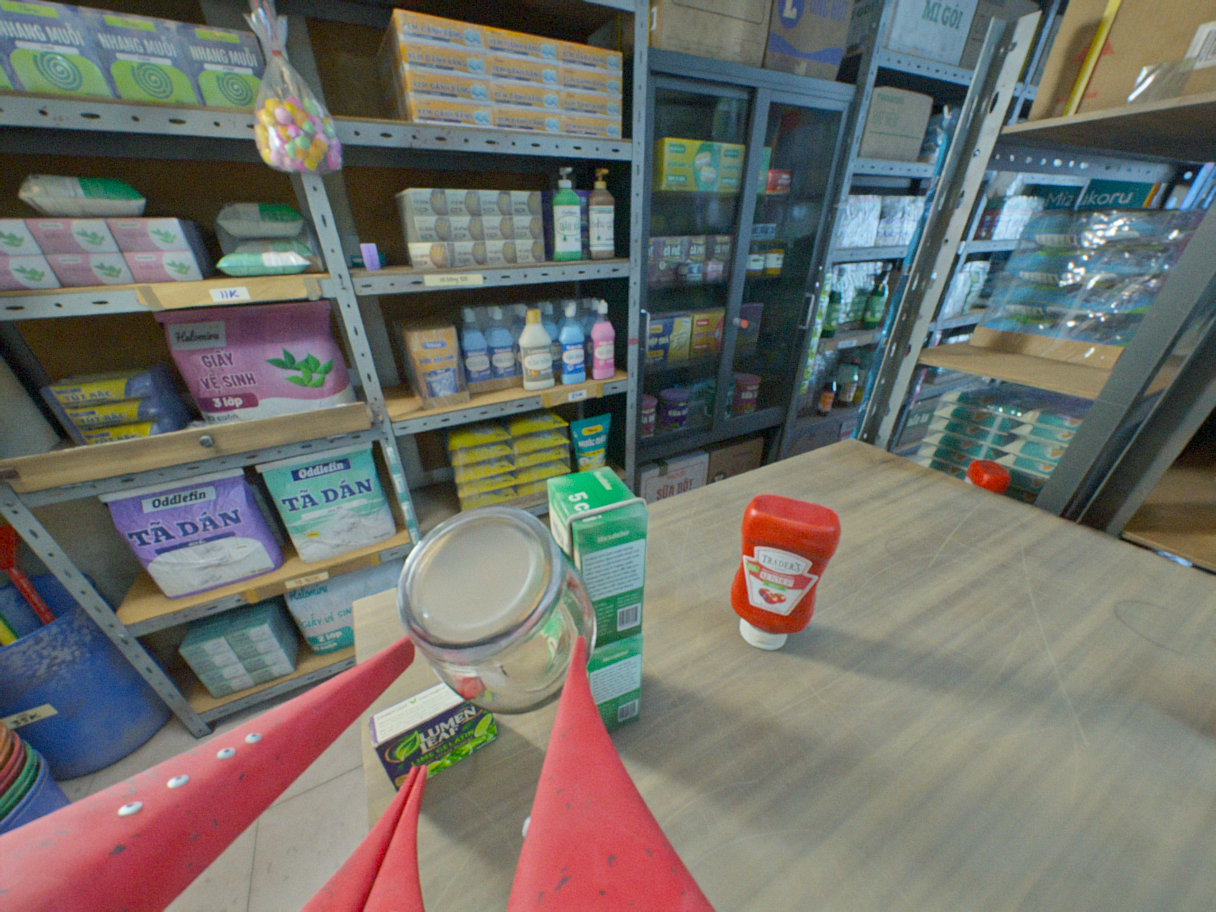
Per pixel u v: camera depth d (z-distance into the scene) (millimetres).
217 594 1237
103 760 1294
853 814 331
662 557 596
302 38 1086
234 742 107
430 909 289
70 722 1205
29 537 976
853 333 2135
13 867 73
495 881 301
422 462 1714
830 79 1479
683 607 517
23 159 970
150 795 89
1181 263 532
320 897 214
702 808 337
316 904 211
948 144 674
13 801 1000
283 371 1190
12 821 992
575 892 67
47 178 829
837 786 348
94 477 974
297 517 1266
